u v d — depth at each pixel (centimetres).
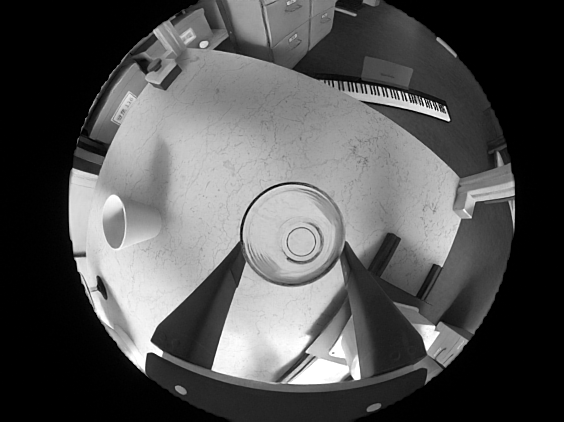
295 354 27.1
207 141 30.2
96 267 29.7
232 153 29.9
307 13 69.0
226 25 54.7
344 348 21.5
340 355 23.8
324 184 29.0
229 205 29.3
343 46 112.3
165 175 30.2
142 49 33.9
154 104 31.7
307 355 25.4
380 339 6.1
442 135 104.6
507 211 95.6
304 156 29.4
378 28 114.3
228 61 31.6
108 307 28.8
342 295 27.7
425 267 27.3
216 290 9.6
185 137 30.5
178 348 5.6
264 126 30.0
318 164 29.2
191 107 31.0
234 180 29.5
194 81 31.5
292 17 64.1
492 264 93.9
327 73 110.4
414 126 105.7
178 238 29.2
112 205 21.3
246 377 26.8
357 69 110.1
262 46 74.4
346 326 24.2
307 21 77.0
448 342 65.4
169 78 30.1
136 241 22.8
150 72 26.8
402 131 29.2
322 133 29.6
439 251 27.4
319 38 107.6
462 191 26.0
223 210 29.3
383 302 8.0
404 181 28.5
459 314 93.3
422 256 27.5
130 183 30.5
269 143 29.7
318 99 30.0
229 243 28.9
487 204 98.9
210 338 7.6
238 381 5.3
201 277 28.6
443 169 28.4
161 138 30.8
